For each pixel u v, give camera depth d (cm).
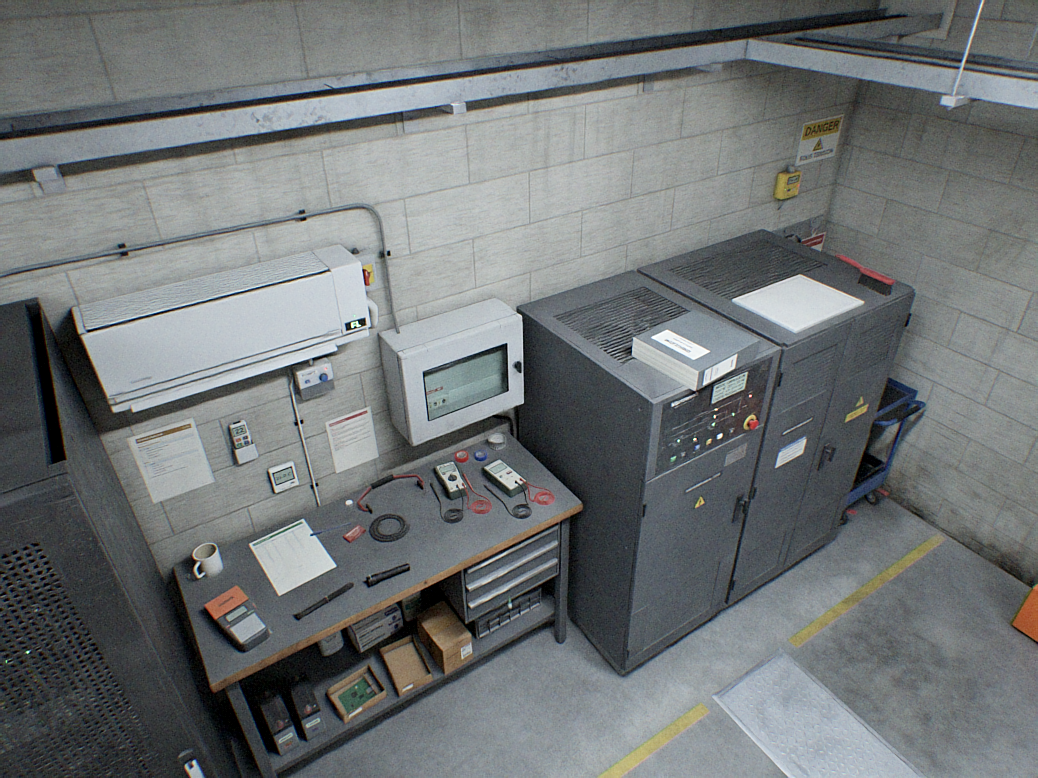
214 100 183.8
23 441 133.9
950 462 358.4
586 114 258.0
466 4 214.8
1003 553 350.0
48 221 181.2
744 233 341.3
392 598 236.8
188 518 244.5
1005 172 295.4
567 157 262.3
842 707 293.5
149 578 199.8
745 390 246.3
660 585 279.5
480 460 293.3
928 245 332.5
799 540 337.7
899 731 284.9
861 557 361.5
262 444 247.1
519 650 318.9
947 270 328.8
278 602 234.6
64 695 144.3
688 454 245.2
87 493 141.2
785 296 277.0
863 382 295.8
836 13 305.7
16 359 159.1
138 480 227.8
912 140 323.3
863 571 353.9
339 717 274.5
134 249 192.8
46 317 187.8
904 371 363.8
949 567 355.2
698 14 265.0
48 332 180.2
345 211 224.2
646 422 226.5
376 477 283.5
